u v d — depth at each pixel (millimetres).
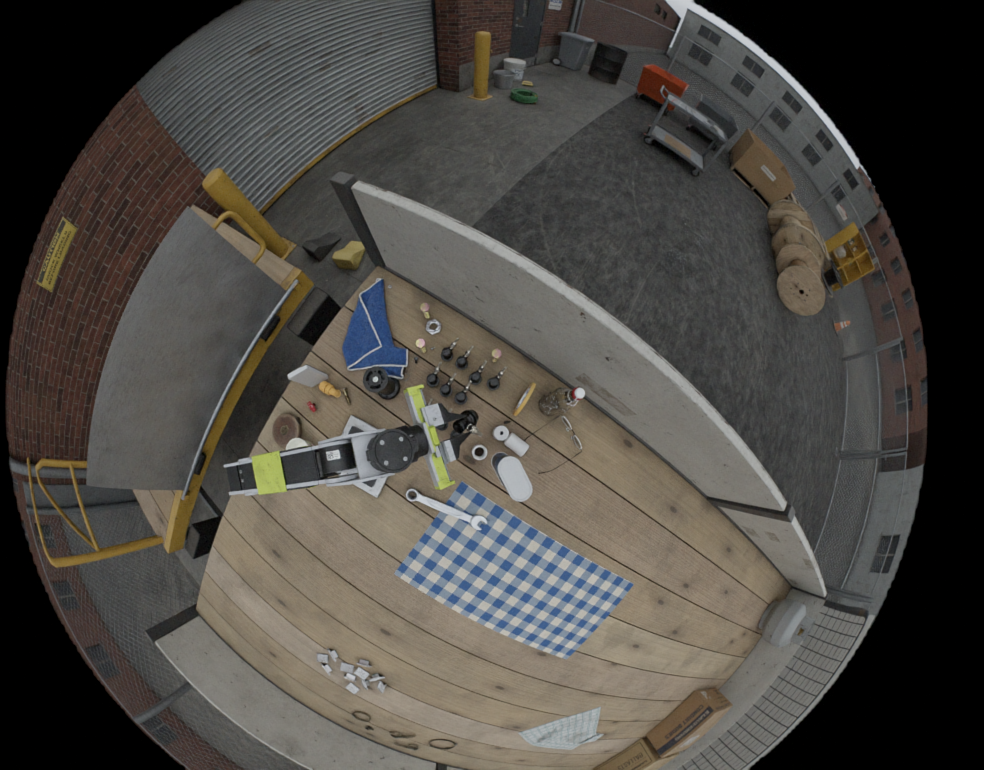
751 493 559
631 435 882
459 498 858
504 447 876
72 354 504
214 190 959
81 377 655
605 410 889
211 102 564
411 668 781
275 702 626
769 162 1373
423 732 725
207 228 496
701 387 1795
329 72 1153
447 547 841
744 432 1756
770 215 1804
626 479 865
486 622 809
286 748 374
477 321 919
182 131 569
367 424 868
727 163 2227
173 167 663
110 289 717
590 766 633
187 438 785
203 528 1006
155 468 656
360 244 1874
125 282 834
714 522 842
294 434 849
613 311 1849
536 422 885
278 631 785
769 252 2008
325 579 822
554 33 1667
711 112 1490
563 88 2269
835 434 1743
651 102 2363
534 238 1909
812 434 1748
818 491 1663
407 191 1962
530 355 897
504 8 912
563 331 633
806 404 1788
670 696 718
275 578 816
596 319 508
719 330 1851
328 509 851
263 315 888
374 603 815
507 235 1909
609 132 2129
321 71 1085
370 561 833
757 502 562
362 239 790
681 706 675
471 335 914
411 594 821
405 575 829
